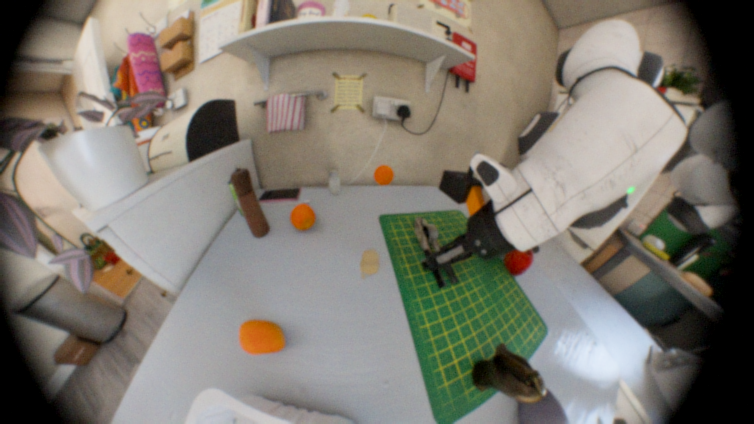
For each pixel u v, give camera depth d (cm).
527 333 7.1
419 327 14.4
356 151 58.2
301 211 29.0
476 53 29.6
